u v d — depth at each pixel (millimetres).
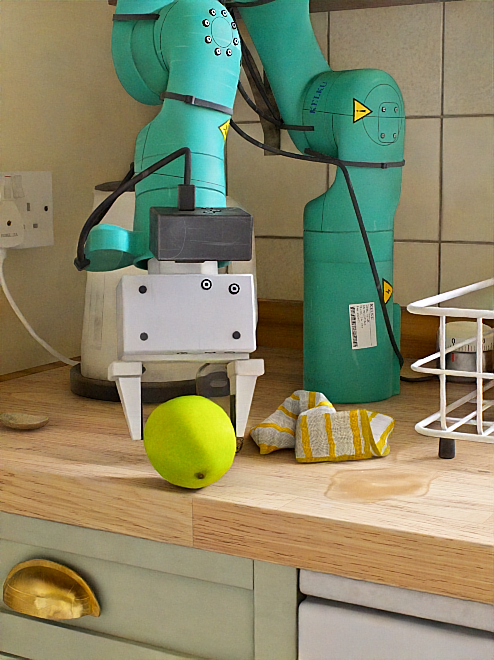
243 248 760
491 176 1325
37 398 1151
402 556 729
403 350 1378
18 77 1282
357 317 1100
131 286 816
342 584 788
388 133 1089
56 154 1350
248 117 1476
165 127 833
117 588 913
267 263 1490
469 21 1315
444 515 758
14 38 1272
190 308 823
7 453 931
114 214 1126
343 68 1401
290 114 1109
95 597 914
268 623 835
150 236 781
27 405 1118
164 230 746
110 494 842
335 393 1114
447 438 899
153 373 1123
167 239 748
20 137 1291
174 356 835
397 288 1403
